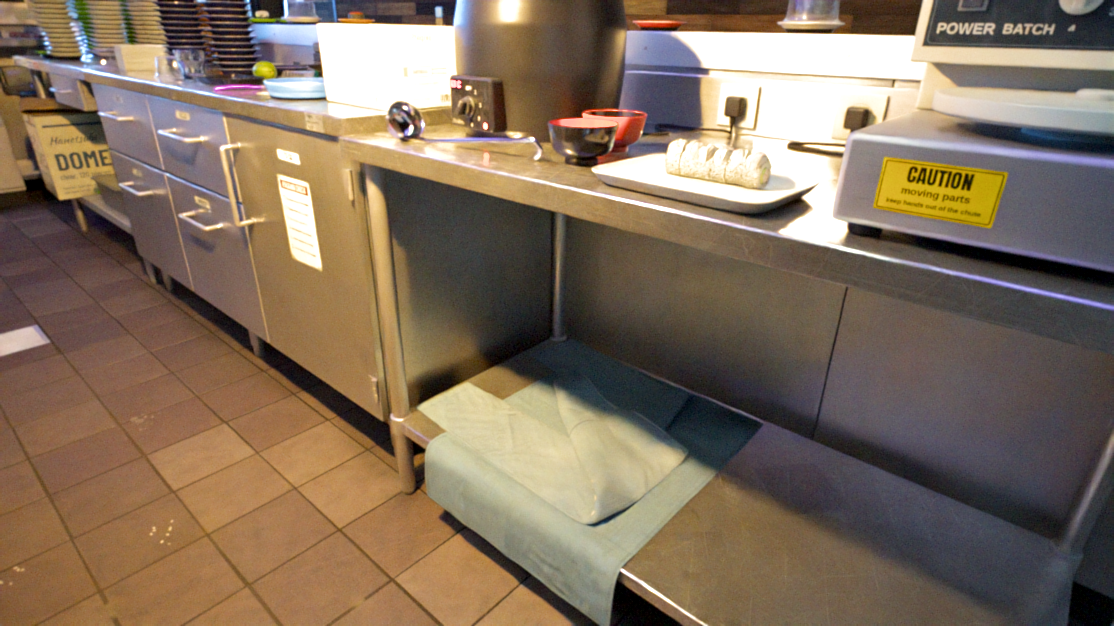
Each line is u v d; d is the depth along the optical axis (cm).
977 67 74.6
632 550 106.5
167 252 223.7
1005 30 64.7
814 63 116.8
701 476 124.8
